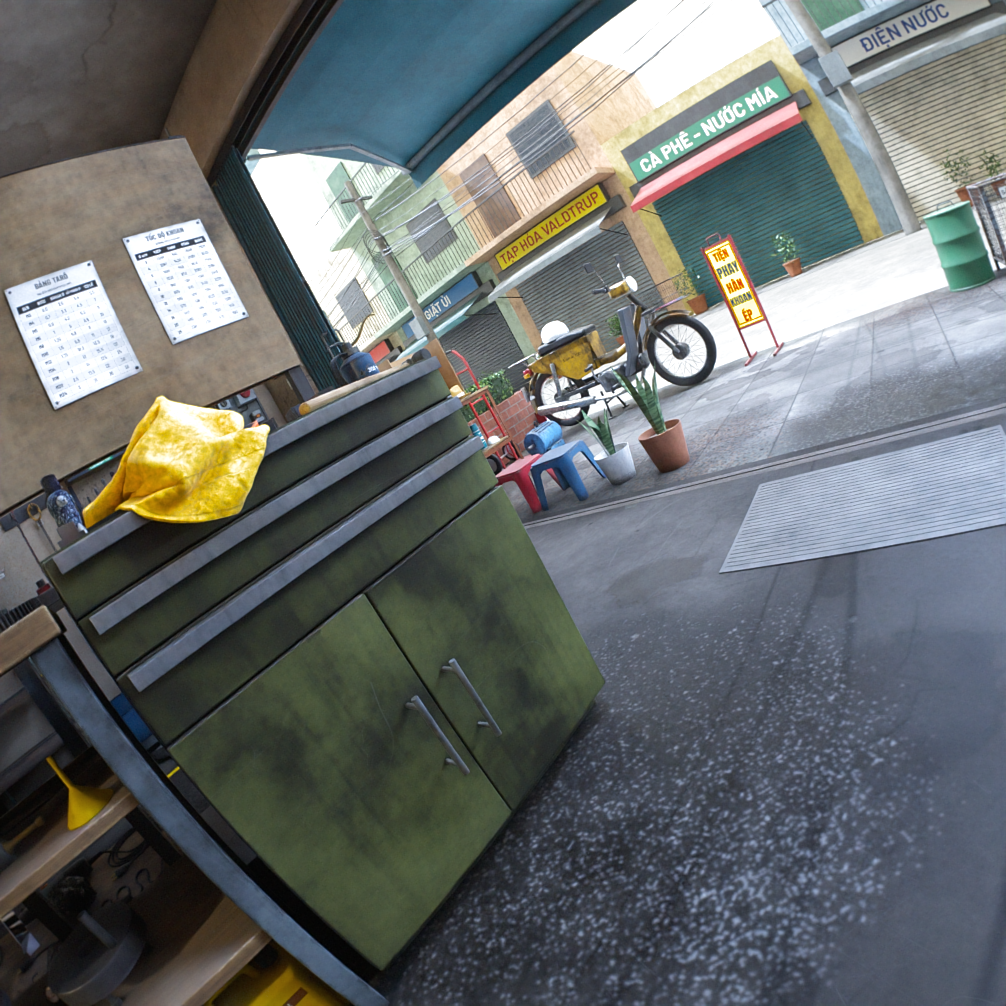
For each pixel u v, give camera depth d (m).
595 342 4.366
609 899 0.729
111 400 0.985
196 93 2.581
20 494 0.837
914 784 0.609
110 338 0.994
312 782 0.723
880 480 1.386
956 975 0.351
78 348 0.944
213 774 0.635
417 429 0.942
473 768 0.914
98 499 0.664
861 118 6.022
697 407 3.334
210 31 2.260
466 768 0.853
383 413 0.932
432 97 3.152
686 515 1.937
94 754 0.743
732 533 1.626
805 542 1.344
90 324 0.966
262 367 1.234
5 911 0.408
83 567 0.580
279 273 3.112
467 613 0.972
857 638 0.941
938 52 4.989
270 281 3.152
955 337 2.006
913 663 0.800
